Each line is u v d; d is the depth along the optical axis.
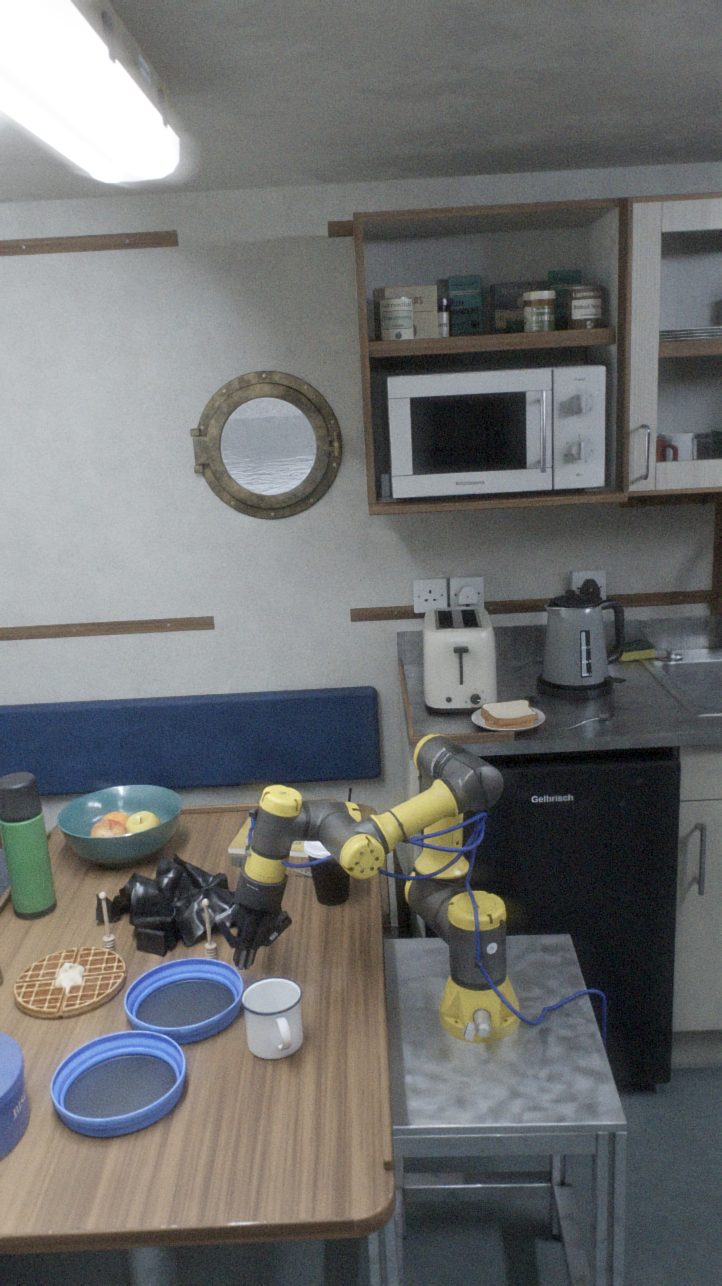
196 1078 1.411
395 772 2.782
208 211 2.402
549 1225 2.030
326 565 2.629
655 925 2.230
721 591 2.647
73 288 2.446
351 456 2.555
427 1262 1.962
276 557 2.622
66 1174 1.254
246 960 1.612
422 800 1.513
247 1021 1.443
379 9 1.220
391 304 2.205
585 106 1.764
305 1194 1.203
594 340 2.171
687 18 1.318
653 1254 1.952
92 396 2.513
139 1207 1.198
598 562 2.629
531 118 1.832
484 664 2.258
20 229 2.410
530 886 2.203
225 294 2.451
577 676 2.336
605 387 2.287
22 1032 1.532
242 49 1.344
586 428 2.155
